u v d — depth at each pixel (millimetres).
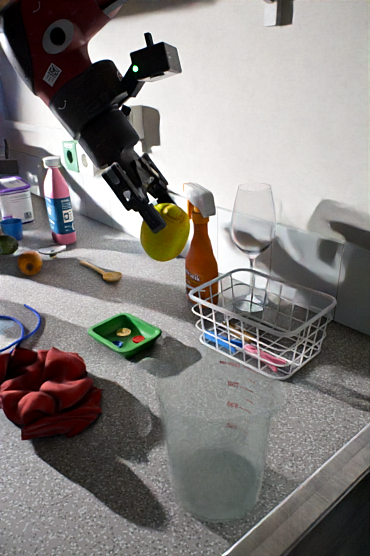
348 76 665
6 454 550
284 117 772
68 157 1354
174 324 814
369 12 616
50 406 575
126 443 559
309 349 675
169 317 838
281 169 810
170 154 1041
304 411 599
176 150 1020
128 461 534
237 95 836
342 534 507
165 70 546
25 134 1657
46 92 585
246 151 861
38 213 1489
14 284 994
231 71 830
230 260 972
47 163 1136
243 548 428
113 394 645
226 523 456
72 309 880
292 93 746
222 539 441
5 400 580
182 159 1013
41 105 1481
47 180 1160
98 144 595
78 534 452
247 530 449
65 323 832
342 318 790
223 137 896
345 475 501
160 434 571
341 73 672
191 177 1008
